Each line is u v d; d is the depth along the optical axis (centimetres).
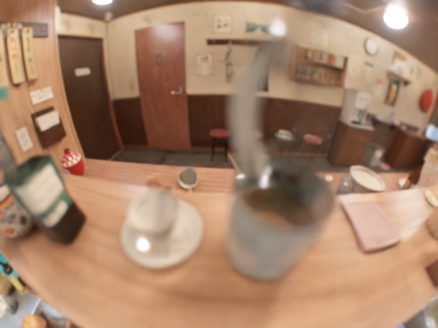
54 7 38.7
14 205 14.2
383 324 6.5
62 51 112.6
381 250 16.6
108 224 23.7
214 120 236.4
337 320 9.9
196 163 234.0
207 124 240.6
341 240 20.6
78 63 143.3
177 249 20.9
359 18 111.3
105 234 21.8
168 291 15.4
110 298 12.9
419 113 169.2
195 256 20.4
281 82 197.8
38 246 15.4
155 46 183.9
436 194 23.1
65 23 96.6
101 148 217.5
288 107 214.8
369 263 15.4
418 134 176.3
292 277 16.8
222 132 223.1
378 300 9.8
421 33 59.9
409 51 117.9
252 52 181.5
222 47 181.6
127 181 69.4
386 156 231.7
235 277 17.6
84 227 22.0
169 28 170.2
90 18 128.6
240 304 14.3
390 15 68.6
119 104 232.3
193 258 20.1
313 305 12.7
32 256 13.3
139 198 22.6
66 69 127.4
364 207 25.1
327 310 11.6
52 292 10.2
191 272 18.2
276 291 15.4
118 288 14.5
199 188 67.3
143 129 253.4
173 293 15.3
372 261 15.5
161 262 18.2
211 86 210.6
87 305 11.0
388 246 16.6
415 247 13.8
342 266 16.5
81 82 157.5
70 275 13.7
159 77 207.7
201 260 19.9
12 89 34.5
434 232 13.1
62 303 9.7
